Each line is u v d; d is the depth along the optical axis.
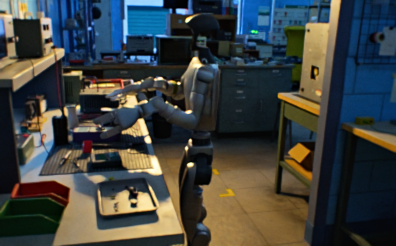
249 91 4.216
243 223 2.500
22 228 0.822
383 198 2.260
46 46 1.546
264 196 2.903
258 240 2.305
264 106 4.306
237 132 4.391
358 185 2.190
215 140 4.291
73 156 1.319
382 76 2.025
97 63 3.830
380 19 1.932
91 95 1.924
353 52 1.948
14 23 1.438
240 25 9.440
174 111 1.416
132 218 0.911
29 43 1.468
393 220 2.315
